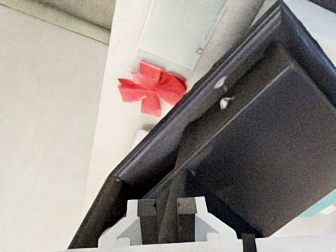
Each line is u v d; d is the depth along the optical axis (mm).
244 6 507
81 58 1561
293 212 287
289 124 250
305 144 257
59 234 1280
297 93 239
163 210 248
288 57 258
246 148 260
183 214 192
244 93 284
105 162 907
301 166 266
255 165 267
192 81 639
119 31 567
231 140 257
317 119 248
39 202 1294
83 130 1448
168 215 228
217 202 274
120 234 176
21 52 1474
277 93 239
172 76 631
